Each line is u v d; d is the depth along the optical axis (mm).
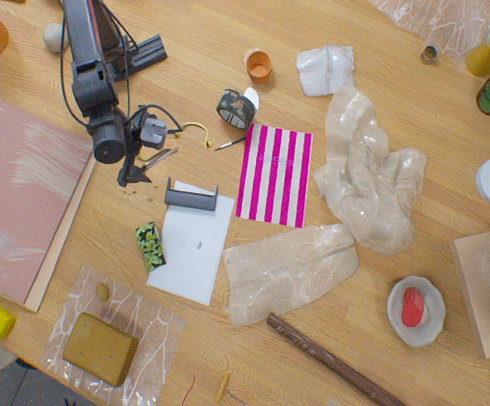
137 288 1237
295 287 1211
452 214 1287
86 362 1116
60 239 1265
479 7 1474
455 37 1433
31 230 1262
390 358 1184
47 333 1207
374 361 1182
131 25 1464
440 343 1193
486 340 1105
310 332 1203
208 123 1369
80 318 1145
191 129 1364
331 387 1166
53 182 1300
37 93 1400
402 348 1190
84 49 897
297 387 1166
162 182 1319
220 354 1189
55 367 1183
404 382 1168
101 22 1131
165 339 1200
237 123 1353
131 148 1004
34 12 1480
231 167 1330
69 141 1334
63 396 1899
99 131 899
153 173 1327
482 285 1140
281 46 1440
